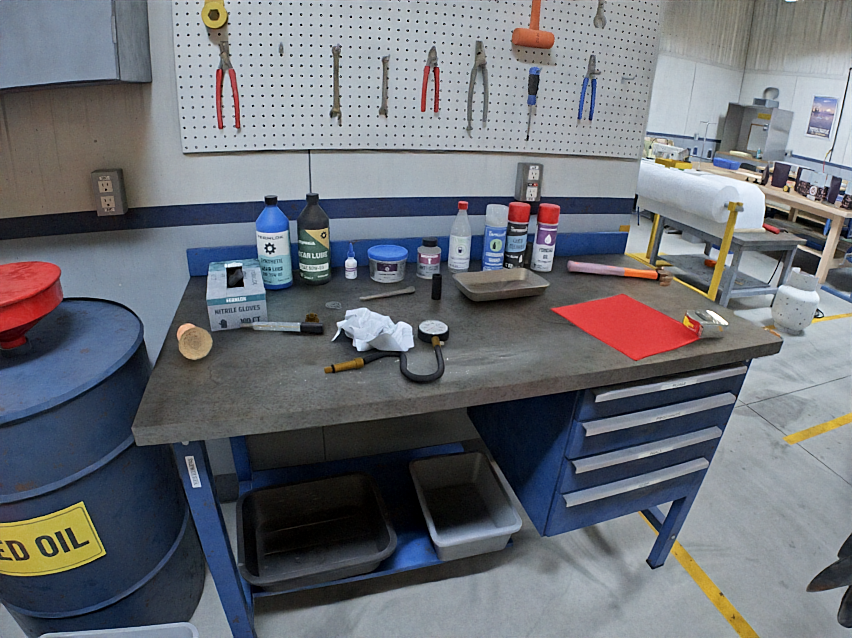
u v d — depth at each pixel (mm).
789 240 3345
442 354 980
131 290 1295
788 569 1450
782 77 7315
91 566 946
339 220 1388
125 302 1303
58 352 965
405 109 1296
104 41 796
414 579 1459
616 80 1426
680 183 3218
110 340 1033
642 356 1003
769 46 7445
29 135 1052
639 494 1230
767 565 1475
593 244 1640
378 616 1334
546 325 1125
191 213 1260
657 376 1047
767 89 7420
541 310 1203
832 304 3866
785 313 3194
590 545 1594
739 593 1383
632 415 1065
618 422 1040
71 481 862
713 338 1100
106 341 1028
